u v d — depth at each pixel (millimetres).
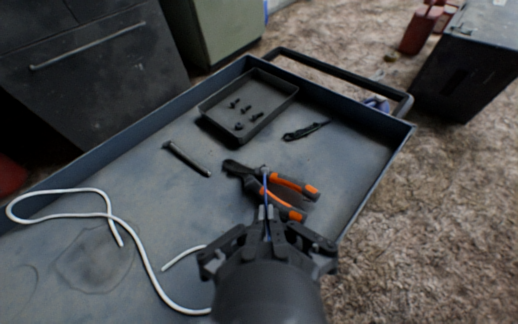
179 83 1652
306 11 2701
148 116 436
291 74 492
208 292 284
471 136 1375
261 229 208
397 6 2607
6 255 331
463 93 1312
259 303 103
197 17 1573
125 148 435
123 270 307
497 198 1126
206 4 1567
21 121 1778
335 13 2608
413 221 1085
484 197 1133
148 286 293
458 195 1150
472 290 901
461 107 1367
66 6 1012
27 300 292
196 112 500
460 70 1246
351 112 443
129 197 377
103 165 419
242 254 164
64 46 1062
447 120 1469
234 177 387
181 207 359
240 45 2014
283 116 472
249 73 539
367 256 1005
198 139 449
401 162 1296
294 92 472
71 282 302
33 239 343
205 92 516
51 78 1088
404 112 407
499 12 1290
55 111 1169
